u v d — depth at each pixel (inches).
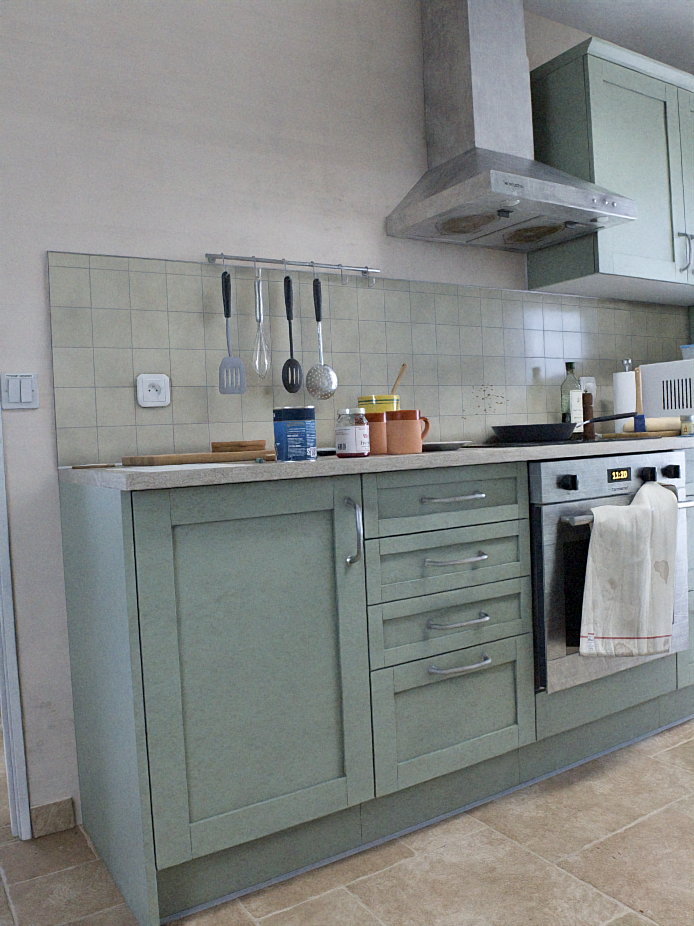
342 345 89.57
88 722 67.82
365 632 64.56
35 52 71.42
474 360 100.41
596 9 106.44
